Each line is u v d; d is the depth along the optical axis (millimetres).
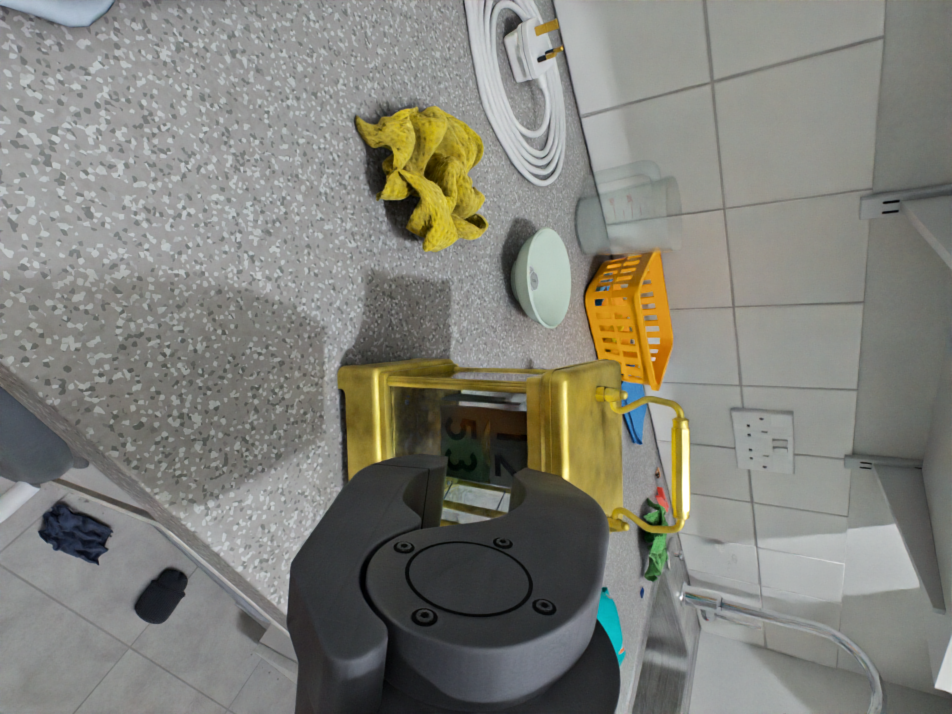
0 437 400
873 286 630
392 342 360
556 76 575
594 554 120
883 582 964
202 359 247
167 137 234
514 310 508
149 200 227
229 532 259
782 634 1222
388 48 355
